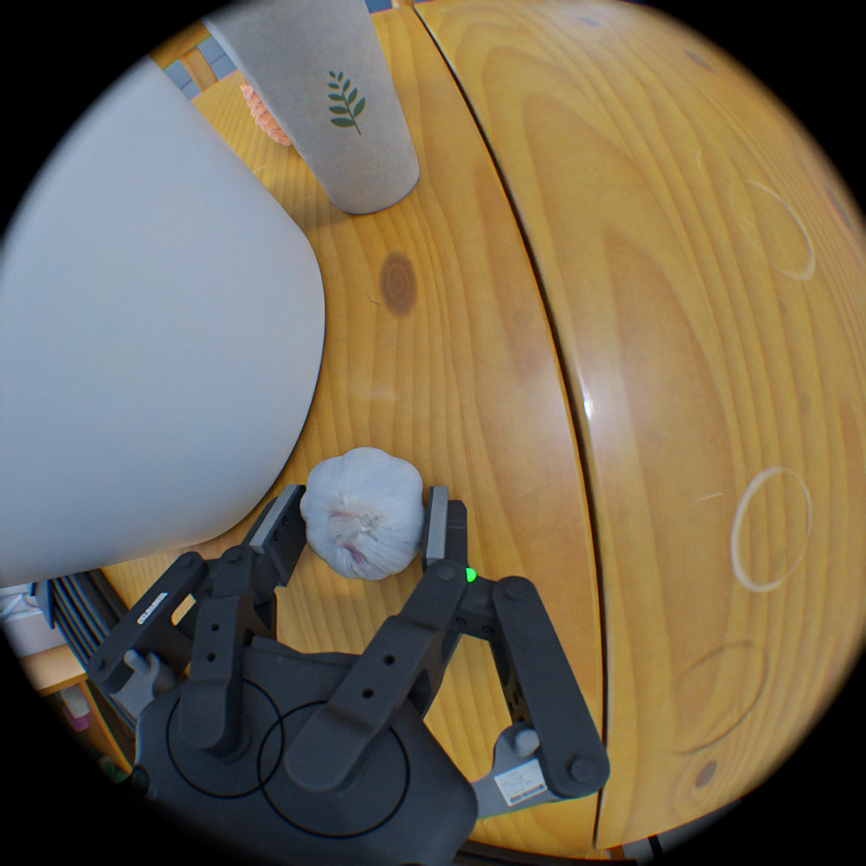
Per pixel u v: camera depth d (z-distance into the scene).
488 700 0.134
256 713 0.053
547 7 0.166
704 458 0.127
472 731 0.133
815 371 0.116
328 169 0.127
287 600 0.153
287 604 0.153
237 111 0.206
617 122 0.145
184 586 0.083
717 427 0.127
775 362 0.122
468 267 0.151
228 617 0.070
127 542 0.083
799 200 0.118
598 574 0.139
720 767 0.100
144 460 0.073
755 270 0.126
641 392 0.135
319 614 0.150
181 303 0.069
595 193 0.144
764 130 0.123
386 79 0.093
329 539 0.105
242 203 0.088
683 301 0.133
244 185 0.090
